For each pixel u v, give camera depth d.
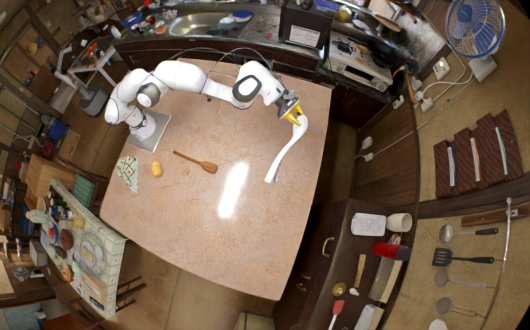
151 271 1.431
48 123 1.735
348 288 0.691
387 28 1.013
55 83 2.304
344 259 0.744
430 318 0.265
